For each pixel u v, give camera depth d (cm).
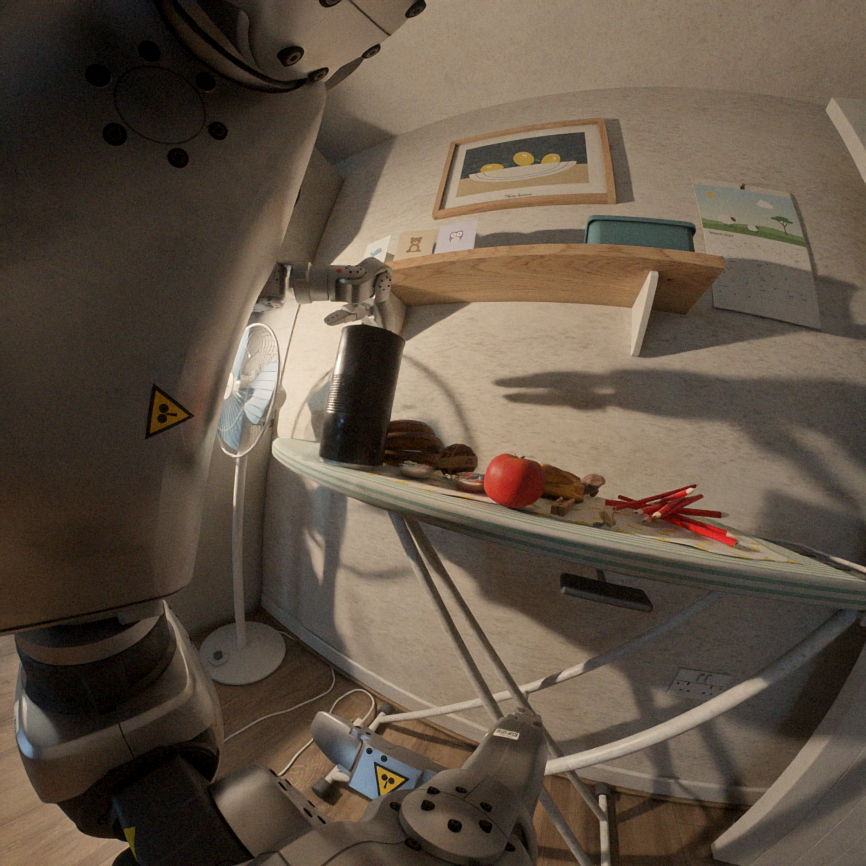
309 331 93.4
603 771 40.7
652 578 16.7
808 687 23.1
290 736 48.9
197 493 8.7
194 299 6.3
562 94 53.8
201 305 6.6
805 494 31.3
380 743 10.1
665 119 40.3
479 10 31.2
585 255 38.9
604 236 38.1
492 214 64.8
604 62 38.3
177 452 7.1
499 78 53.7
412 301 71.1
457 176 69.0
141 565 7.2
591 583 21.8
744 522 37.7
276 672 69.7
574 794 38.5
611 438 51.7
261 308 33.8
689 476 44.0
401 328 74.9
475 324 65.9
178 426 7.0
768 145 27.3
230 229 6.4
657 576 16.5
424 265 53.0
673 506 26.6
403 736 57.1
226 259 6.7
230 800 6.7
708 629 38.3
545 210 58.2
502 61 47.1
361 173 91.5
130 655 7.9
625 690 44.2
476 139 65.9
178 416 6.9
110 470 5.2
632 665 44.6
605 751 20.8
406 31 39.5
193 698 9.2
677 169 41.5
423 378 71.4
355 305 42.4
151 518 6.8
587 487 42.7
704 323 42.6
